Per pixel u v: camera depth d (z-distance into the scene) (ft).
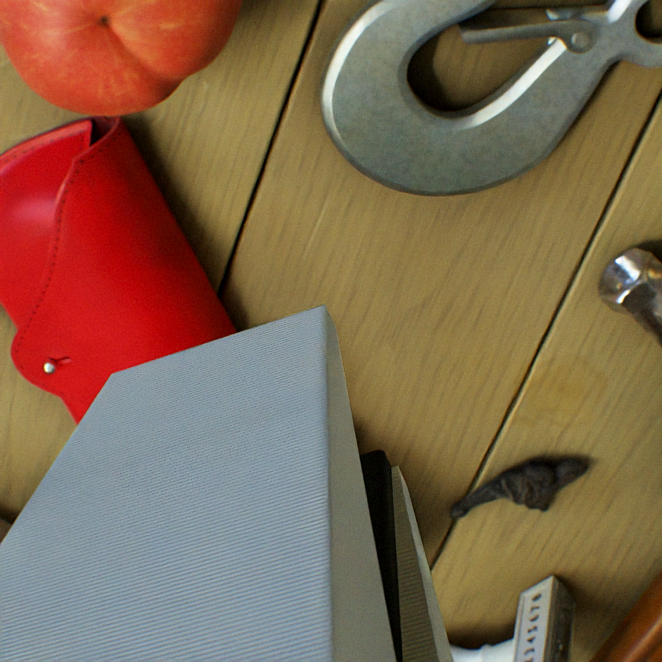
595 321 2.072
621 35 1.794
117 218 1.865
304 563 0.225
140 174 1.889
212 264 2.017
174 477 0.272
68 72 1.597
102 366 1.986
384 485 0.338
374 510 0.332
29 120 1.895
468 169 1.881
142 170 1.895
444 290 2.042
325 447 0.260
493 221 1.984
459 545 2.293
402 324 2.072
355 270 2.024
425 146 1.859
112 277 1.894
